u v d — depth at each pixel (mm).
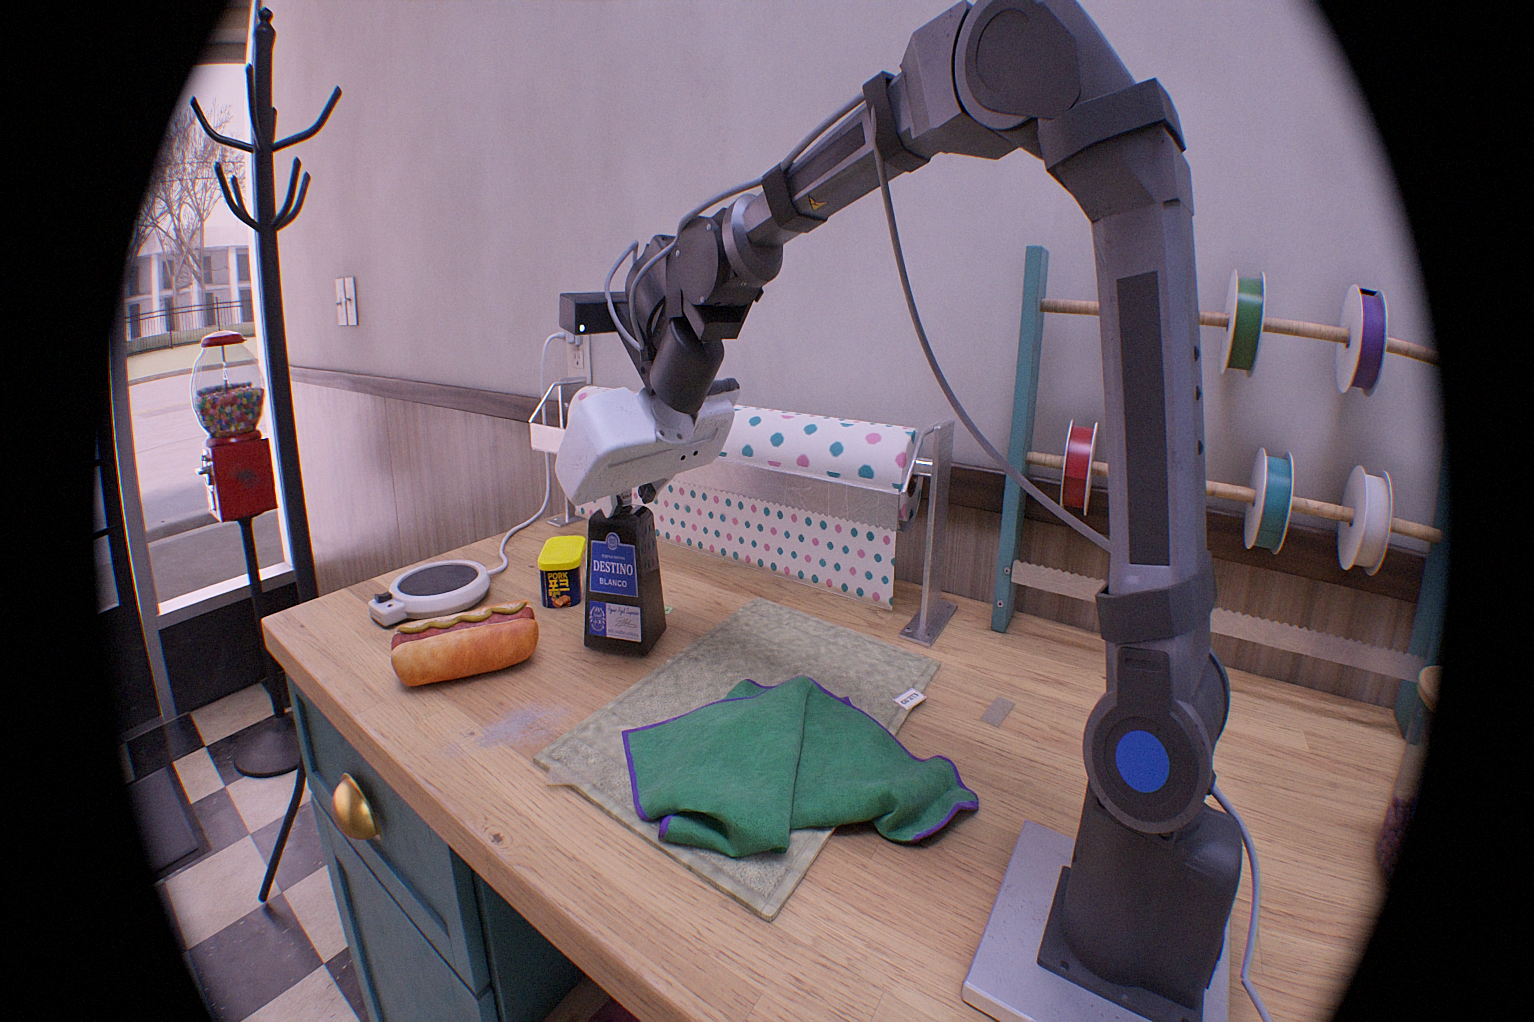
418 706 563
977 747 536
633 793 465
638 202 1033
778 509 798
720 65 898
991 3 278
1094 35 253
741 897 387
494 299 1305
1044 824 451
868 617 762
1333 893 364
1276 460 559
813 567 786
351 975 1281
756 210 439
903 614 772
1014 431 683
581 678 621
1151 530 279
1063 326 709
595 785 475
